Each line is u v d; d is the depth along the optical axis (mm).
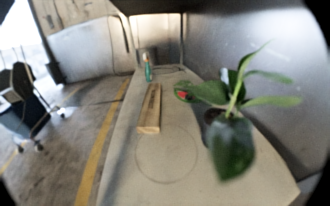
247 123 148
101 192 190
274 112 251
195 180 211
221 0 360
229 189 178
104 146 599
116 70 2011
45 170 409
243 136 117
